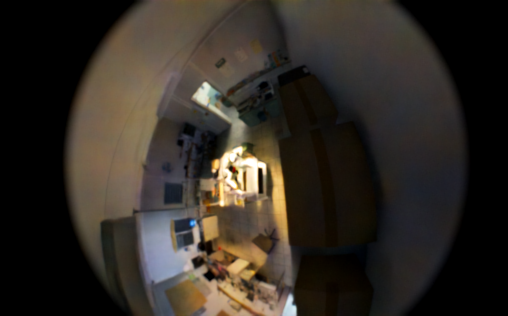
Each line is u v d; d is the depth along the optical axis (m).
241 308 1.077
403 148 0.129
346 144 0.302
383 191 0.222
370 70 0.153
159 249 1.577
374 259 0.208
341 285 0.172
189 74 1.575
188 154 3.343
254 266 2.333
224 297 1.328
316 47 0.391
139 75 0.184
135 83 0.187
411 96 0.075
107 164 0.151
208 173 3.554
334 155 0.319
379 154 0.232
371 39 0.092
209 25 0.613
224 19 0.772
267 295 1.274
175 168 2.804
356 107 0.305
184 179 3.067
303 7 0.223
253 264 2.364
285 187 0.386
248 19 0.844
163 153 2.446
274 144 2.845
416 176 0.097
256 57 1.586
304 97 0.536
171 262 1.700
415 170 0.099
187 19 0.194
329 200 0.299
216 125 3.831
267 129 3.074
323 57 0.384
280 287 1.713
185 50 0.640
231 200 2.222
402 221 0.126
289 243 0.328
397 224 0.142
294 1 0.237
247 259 2.497
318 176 0.335
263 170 2.601
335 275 0.223
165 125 2.534
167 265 1.551
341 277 0.203
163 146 2.460
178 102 2.218
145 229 1.452
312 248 0.400
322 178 0.326
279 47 1.392
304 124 0.519
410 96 0.077
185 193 2.949
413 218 0.093
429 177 0.065
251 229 2.660
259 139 3.146
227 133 4.097
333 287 0.177
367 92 0.207
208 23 0.518
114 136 0.172
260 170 2.527
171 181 2.591
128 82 0.139
